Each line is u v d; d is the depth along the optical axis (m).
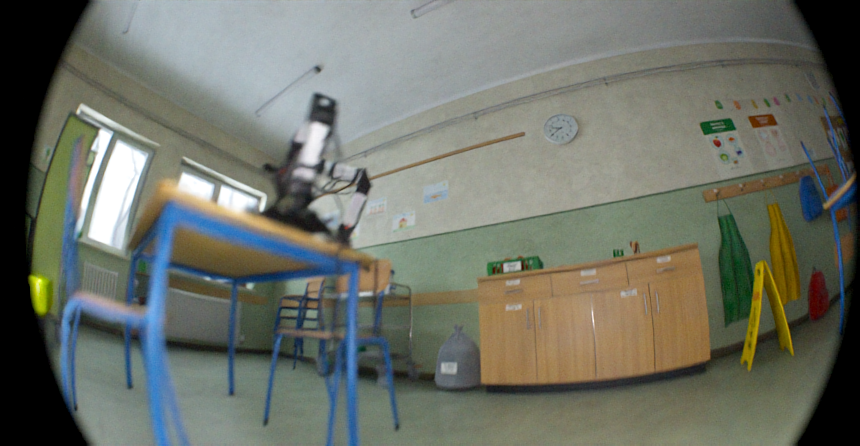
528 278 2.022
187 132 2.991
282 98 3.182
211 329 2.917
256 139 3.976
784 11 0.941
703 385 1.053
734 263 1.592
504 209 2.751
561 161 2.614
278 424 1.049
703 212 1.868
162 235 0.492
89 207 1.748
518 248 2.581
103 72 1.622
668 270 1.576
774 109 1.548
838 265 0.509
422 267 2.982
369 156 3.863
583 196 2.429
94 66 1.434
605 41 2.503
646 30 2.240
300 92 3.204
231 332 1.450
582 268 1.865
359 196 1.394
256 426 0.957
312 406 1.447
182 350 2.362
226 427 0.844
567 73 2.835
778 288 1.288
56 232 0.697
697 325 1.375
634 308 1.623
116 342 1.481
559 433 1.007
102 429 0.283
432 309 2.794
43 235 0.555
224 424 0.868
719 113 1.922
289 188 0.849
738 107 1.800
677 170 2.062
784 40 1.345
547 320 1.874
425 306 2.838
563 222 2.454
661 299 1.550
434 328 2.725
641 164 2.240
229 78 2.755
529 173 2.734
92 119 1.692
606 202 2.317
